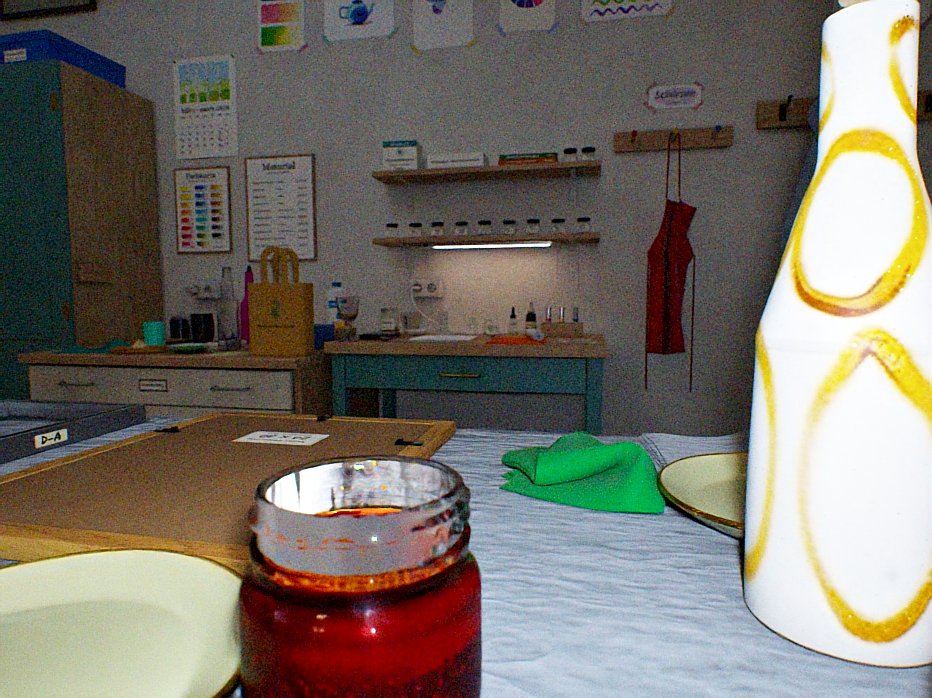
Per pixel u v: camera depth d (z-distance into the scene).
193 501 0.368
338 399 1.931
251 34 2.470
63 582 0.267
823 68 0.241
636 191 2.210
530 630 0.248
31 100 2.137
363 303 2.466
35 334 2.217
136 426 0.650
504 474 0.461
